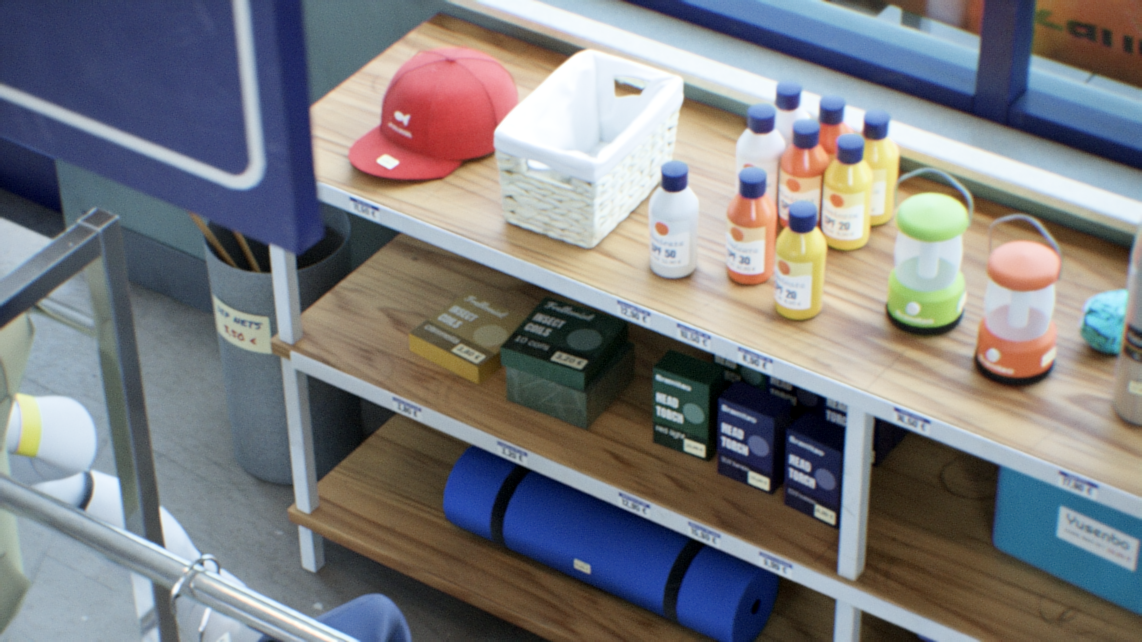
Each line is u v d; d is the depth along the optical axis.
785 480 3.832
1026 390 3.517
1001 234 3.766
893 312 3.609
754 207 3.627
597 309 4.203
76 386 4.816
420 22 4.272
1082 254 3.727
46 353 4.888
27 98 0.780
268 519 4.543
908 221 3.521
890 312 3.618
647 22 4.076
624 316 3.699
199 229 4.856
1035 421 3.471
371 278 4.278
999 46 3.784
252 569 4.453
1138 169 3.762
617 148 3.696
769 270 3.692
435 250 4.327
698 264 3.736
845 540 3.708
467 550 4.291
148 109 0.752
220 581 2.053
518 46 4.155
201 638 2.101
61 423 3.117
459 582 4.237
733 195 3.853
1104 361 3.556
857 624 3.805
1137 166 3.761
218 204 0.757
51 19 0.755
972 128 3.846
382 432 4.509
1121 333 3.419
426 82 3.897
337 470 4.442
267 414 4.512
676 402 3.898
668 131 3.851
